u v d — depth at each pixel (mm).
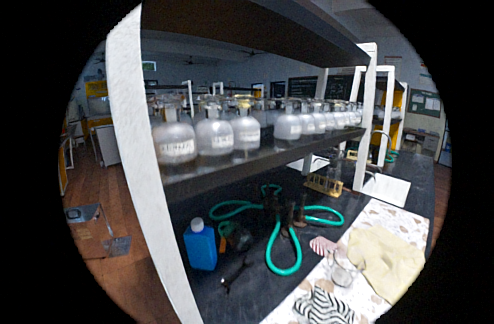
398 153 1686
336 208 816
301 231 671
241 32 434
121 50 160
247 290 447
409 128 4004
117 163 3601
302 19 367
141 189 208
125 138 185
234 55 8035
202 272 495
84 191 2392
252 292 441
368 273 464
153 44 5700
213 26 389
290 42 508
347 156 1552
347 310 357
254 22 370
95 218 1284
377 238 588
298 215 695
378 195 1293
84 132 5473
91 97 6085
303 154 477
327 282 461
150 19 313
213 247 490
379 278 452
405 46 3685
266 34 447
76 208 1292
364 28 4307
